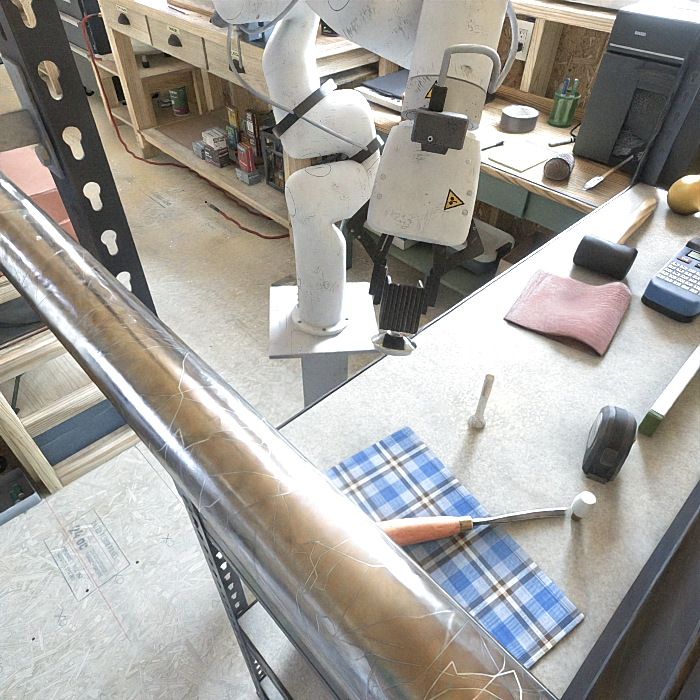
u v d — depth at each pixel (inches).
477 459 26.40
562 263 39.03
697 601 21.38
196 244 103.12
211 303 90.06
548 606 21.27
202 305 89.63
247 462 4.30
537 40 73.17
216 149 108.18
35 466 59.57
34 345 52.64
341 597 3.58
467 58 17.99
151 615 53.72
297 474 4.27
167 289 92.68
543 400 29.30
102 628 52.83
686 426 28.15
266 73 32.69
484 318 34.35
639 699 18.92
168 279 94.80
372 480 25.31
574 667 19.84
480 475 25.73
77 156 130.47
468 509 24.28
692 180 42.27
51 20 12.26
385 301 20.35
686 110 43.76
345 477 25.41
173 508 62.24
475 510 24.25
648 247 40.72
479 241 20.32
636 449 27.01
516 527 23.80
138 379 5.03
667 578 22.01
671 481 25.69
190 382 4.93
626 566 22.63
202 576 56.56
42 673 50.05
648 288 34.93
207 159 112.00
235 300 90.76
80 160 14.20
